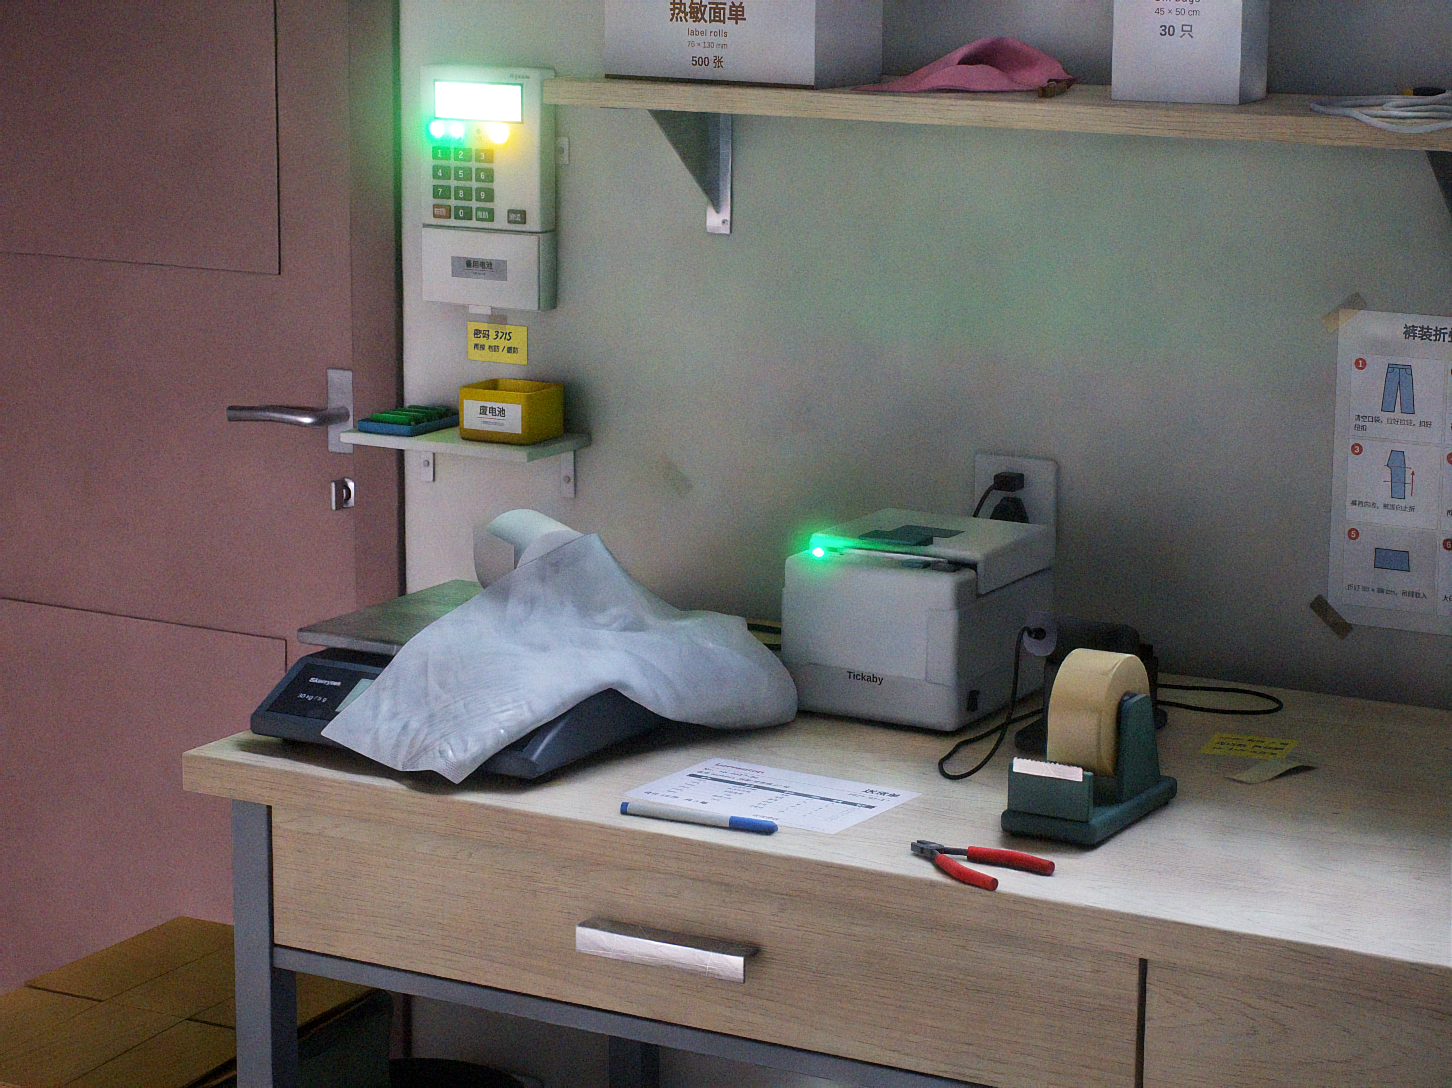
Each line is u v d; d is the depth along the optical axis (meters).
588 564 3.199
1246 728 3.229
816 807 2.960
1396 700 3.345
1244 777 3.061
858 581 3.207
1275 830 2.902
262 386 4.046
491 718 3.012
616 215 3.689
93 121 4.101
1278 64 3.300
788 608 3.247
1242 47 3.149
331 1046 3.462
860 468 3.593
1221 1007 2.691
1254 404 3.368
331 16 3.913
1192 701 3.328
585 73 3.679
